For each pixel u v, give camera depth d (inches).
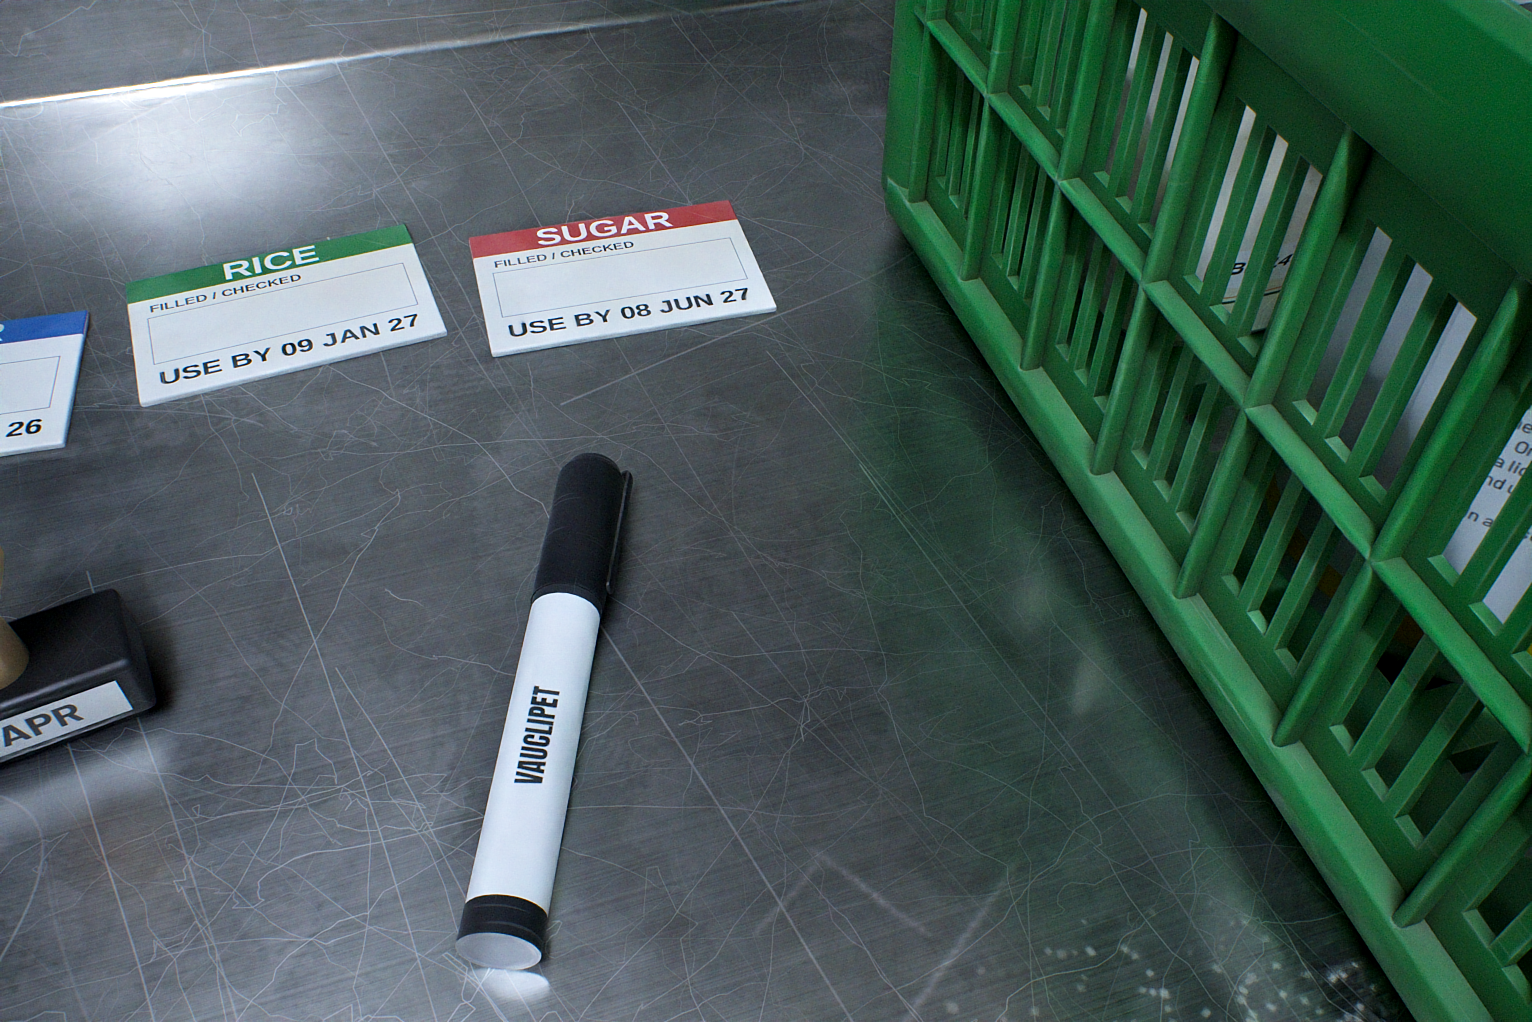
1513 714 8.15
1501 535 8.15
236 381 15.01
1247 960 10.49
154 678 12.24
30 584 13.00
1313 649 10.34
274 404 14.85
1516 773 8.15
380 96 19.52
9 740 11.22
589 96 19.59
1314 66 8.47
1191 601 11.80
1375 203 8.59
